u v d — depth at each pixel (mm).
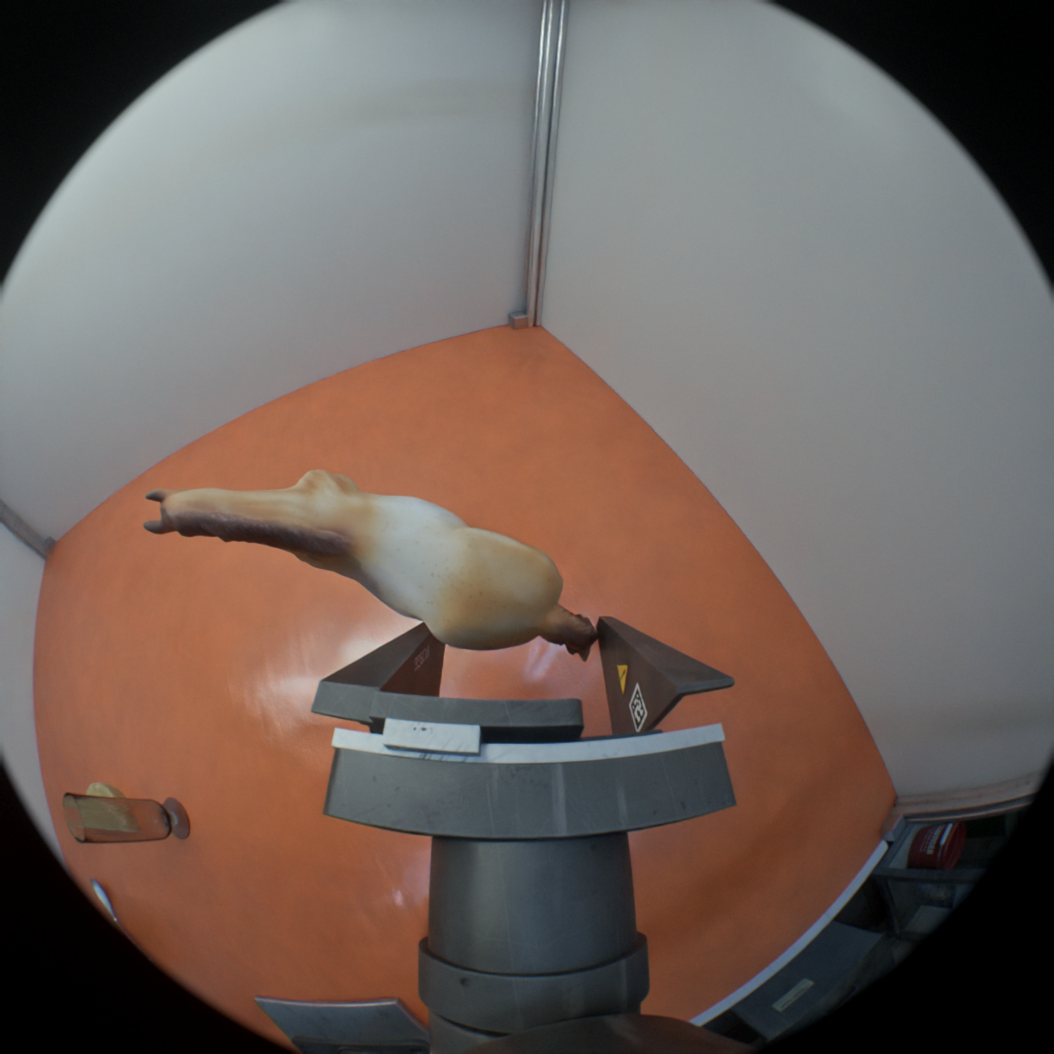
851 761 254
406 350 593
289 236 328
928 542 187
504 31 163
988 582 126
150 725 229
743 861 211
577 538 402
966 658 147
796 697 305
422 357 580
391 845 224
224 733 252
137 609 301
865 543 256
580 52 190
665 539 407
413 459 452
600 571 382
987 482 118
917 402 165
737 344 317
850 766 251
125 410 330
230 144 164
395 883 202
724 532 417
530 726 75
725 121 161
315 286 413
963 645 152
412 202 379
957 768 130
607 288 451
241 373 444
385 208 368
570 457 466
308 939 142
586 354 572
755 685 316
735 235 246
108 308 205
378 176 321
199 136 122
